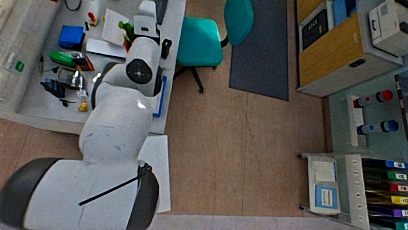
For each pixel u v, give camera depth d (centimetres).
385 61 163.9
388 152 167.8
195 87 194.4
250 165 193.8
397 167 135.4
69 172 25.3
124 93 34.9
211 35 154.5
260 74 225.7
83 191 24.4
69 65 93.2
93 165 26.7
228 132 194.5
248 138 200.5
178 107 183.5
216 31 157.5
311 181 189.8
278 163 205.2
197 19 154.1
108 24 91.6
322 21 217.8
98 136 25.8
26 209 22.1
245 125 203.0
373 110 185.9
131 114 30.4
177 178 167.8
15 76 73.9
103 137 25.9
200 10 219.6
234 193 181.4
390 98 166.1
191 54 144.3
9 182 22.3
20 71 74.0
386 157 160.7
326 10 219.8
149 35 52.7
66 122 93.2
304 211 188.8
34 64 88.5
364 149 188.0
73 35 91.8
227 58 216.0
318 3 221.3
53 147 143.9
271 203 191.5
